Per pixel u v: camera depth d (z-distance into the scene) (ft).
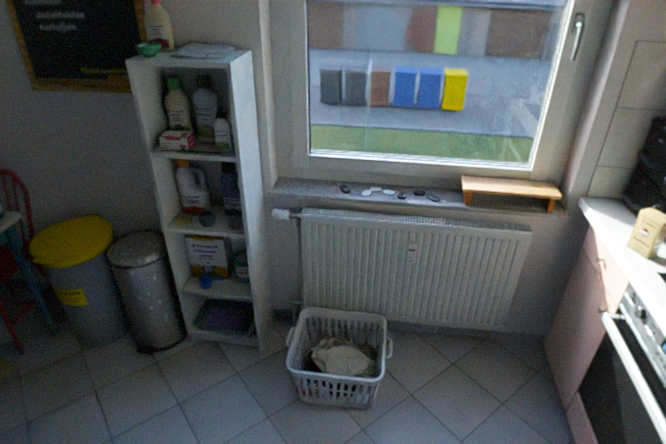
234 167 6.206
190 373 6.909
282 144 6.668
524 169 6.293
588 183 5.901
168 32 5.290
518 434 6.051
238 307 7.812
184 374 6.889
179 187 6.290
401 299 6.943
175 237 6.533
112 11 5.494
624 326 4.721
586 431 5.316
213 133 5.833
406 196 6.446
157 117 5.733
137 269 6.357
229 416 6.266
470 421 6.235
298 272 7.295
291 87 6.123
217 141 5.546
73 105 6.317
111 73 5.941
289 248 7.177
